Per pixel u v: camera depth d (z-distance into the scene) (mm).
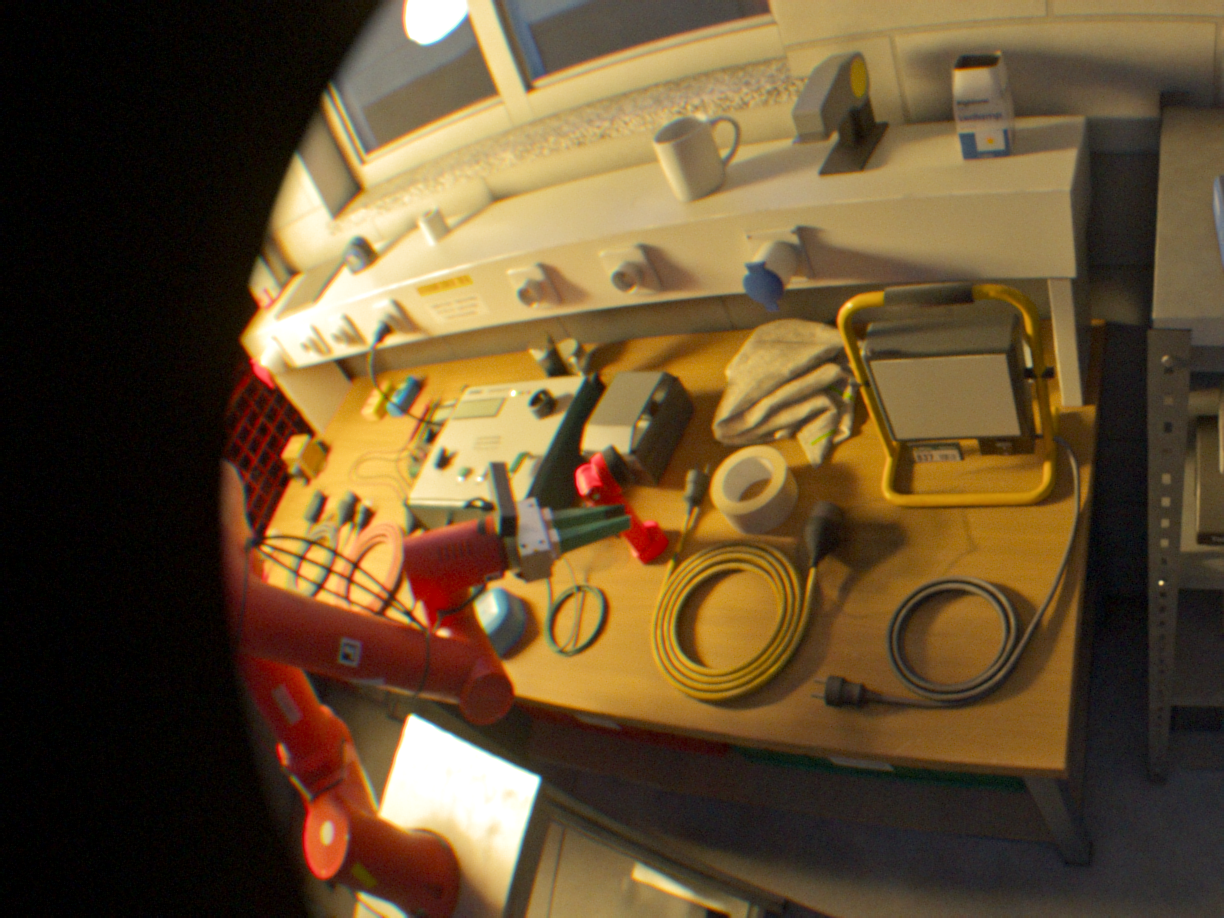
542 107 948
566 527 850
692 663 906
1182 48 873
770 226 869
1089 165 992
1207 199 807
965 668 928
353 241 875
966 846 1655
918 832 1669
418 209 960
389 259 926
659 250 886
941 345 893
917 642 946
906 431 1002
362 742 1653
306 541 484
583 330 1258
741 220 858
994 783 1489
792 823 1666
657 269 913
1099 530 1756
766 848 1628
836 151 900
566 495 1038
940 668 928
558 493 1018
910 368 910
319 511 1055
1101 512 1700
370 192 958
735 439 1102
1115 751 1782
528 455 979
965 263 926
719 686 889
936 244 902
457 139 955
